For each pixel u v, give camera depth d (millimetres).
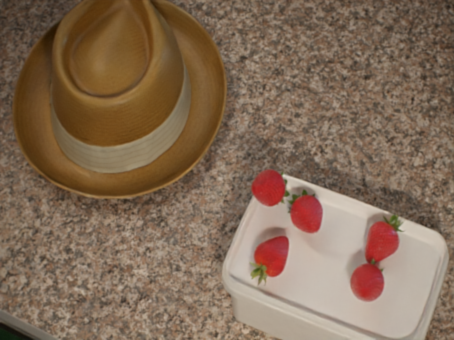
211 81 1426
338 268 1221
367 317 1193
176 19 1468
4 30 1472
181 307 1275
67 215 1333
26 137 1377
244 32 1473
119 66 1307
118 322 1265
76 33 1336
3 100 1415
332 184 1358
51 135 1385
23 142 1368
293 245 1235
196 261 1305
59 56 1306
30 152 1363
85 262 1302
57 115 1343
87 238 1318
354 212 1256
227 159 1374
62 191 1349
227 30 1474
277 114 1408
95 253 1308
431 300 1189
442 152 1383
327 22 1483
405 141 1390
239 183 1357
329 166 1371
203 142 1375
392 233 1205
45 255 1306
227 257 1219
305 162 1373
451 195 1353
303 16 1487
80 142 1330
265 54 1455
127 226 1326
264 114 1408
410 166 1372
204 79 1430
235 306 1245
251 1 1499
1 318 1290
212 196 1348
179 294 1283
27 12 1487
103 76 1302
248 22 1481
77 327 1262
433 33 1476
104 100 1284
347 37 1470
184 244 1315
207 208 1340
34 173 1362
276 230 1244
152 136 1338
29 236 1318
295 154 1379
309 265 1223
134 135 1323
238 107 1413
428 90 1430
